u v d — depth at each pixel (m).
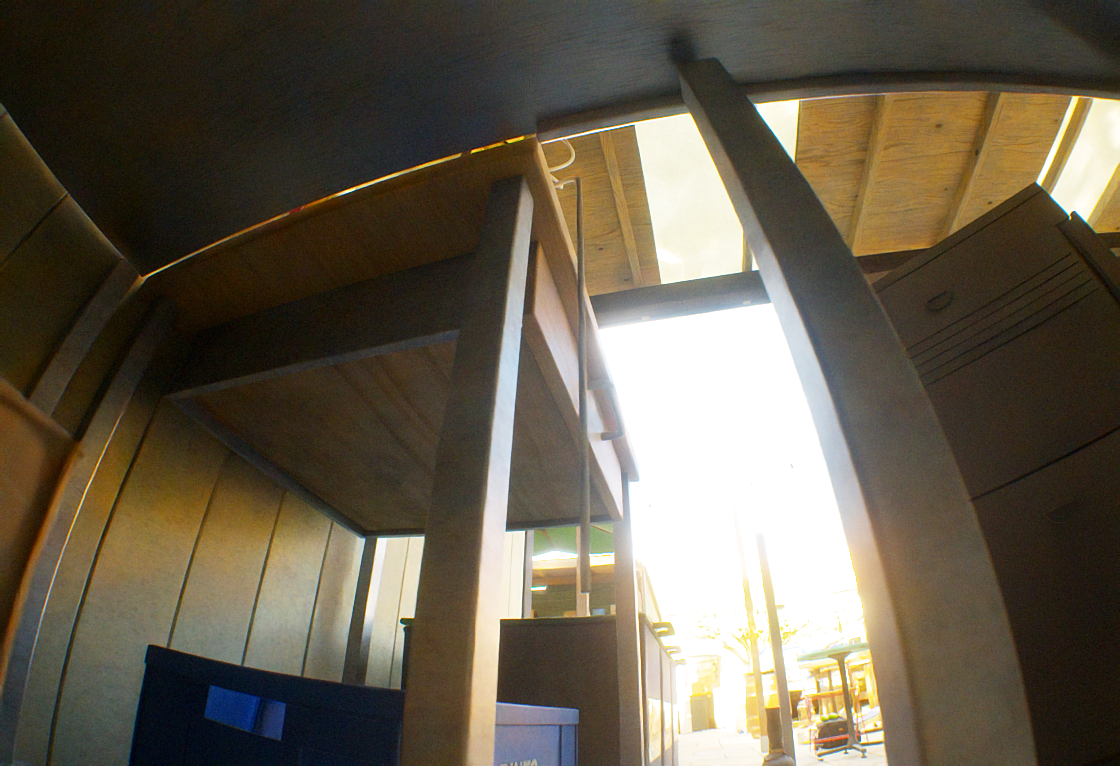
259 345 0.540
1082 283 0.667
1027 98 1.636
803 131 1.993
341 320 0.520
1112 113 1.563
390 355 0.502
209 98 0.381
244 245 0.507
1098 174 1.925
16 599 0.064
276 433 0.631
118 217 0.476
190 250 0.531
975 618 0.102
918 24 0.326
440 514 0.256
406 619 0.943
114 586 0.457
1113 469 0.540
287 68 0.372
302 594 0.801
